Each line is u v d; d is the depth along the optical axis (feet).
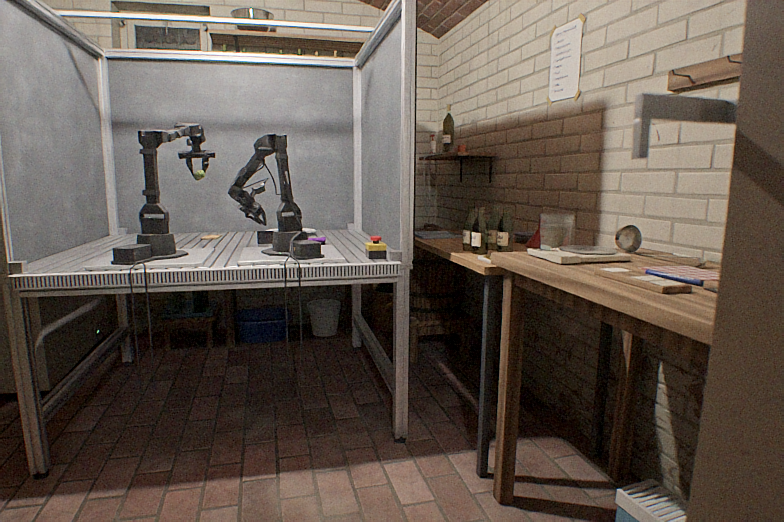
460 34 9.937
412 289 9.073
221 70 8.532
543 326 7.347
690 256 4.434
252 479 5.496
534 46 7.261
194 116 8.561
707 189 4.487
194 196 8.781
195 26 10.461
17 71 5.421
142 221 5.735
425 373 8.593
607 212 5.879
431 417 6.992
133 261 5.240
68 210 6.769
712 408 1.353
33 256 5.730
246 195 6.769
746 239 1.238
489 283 5.158
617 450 5.383
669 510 4.336
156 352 9.516
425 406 7.335
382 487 5.372
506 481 5.037
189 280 5.274
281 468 5.716
